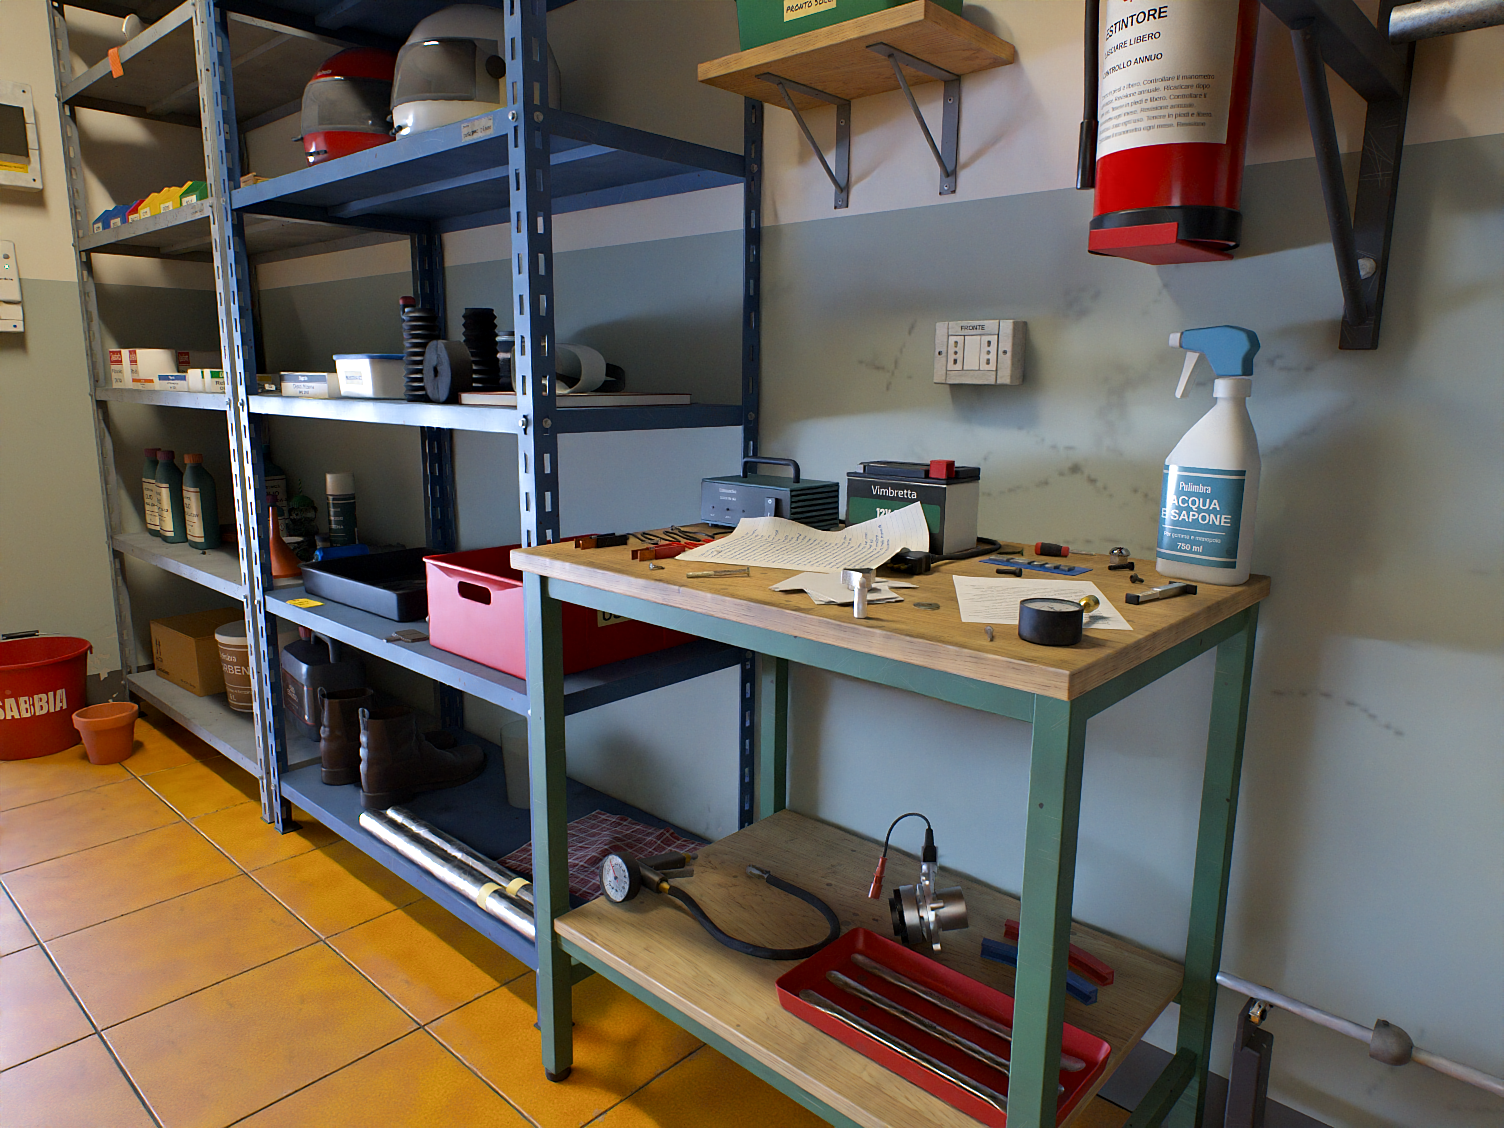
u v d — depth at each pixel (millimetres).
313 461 2772
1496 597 978
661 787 1908
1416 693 1035
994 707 817
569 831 1848
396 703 2556
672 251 1698
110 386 2745
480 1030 1469
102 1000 1530
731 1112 1311
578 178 1687
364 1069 1385
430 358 1507
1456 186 957
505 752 2233
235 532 2639
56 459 2675
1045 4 1206
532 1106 1318
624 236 1776
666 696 1863
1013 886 1400
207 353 2675
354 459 2601
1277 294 1075
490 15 1541
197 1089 1343
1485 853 1012
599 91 1771
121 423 2776
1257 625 1133
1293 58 1036
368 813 1832
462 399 1482
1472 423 973
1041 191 1240
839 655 922
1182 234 984
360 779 2063
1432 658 1021
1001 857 1407
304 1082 1358
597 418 1369
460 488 2263
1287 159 1052
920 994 1144
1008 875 1403
